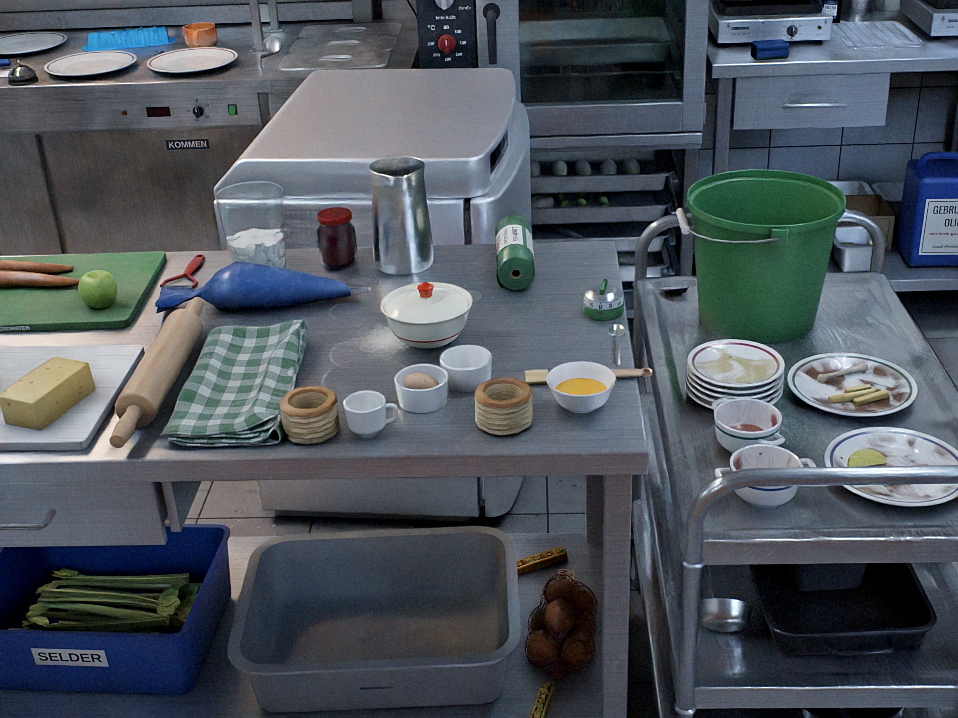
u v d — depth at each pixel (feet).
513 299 7.029
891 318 7.425
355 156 8.637
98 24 13.444
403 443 5.717
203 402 6.014
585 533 8.680
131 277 7.400
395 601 8.113
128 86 11.496
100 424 5.956
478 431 5.782
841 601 6.512
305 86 10.280
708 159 14.104
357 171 8.630
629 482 5.770
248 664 6.991
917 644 6.102
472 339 6.612
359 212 8.730
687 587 5.574
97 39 12.629
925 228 12.282
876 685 5.939
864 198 13.305
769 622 6.085
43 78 11.762
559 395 5.793
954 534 5.511
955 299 13.296
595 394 5.742
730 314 7.176
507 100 9.680
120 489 5.832
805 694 5.962
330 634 7.852
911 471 5.241
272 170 8.697
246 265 7.001
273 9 12.964
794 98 11.391
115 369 6.371
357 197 8.731
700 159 14.107
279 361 6.253
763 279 6.958
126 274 7.443
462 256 7.600
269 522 10.194
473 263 7.499
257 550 7.932
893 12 12.661
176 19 13.387
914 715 6.979
